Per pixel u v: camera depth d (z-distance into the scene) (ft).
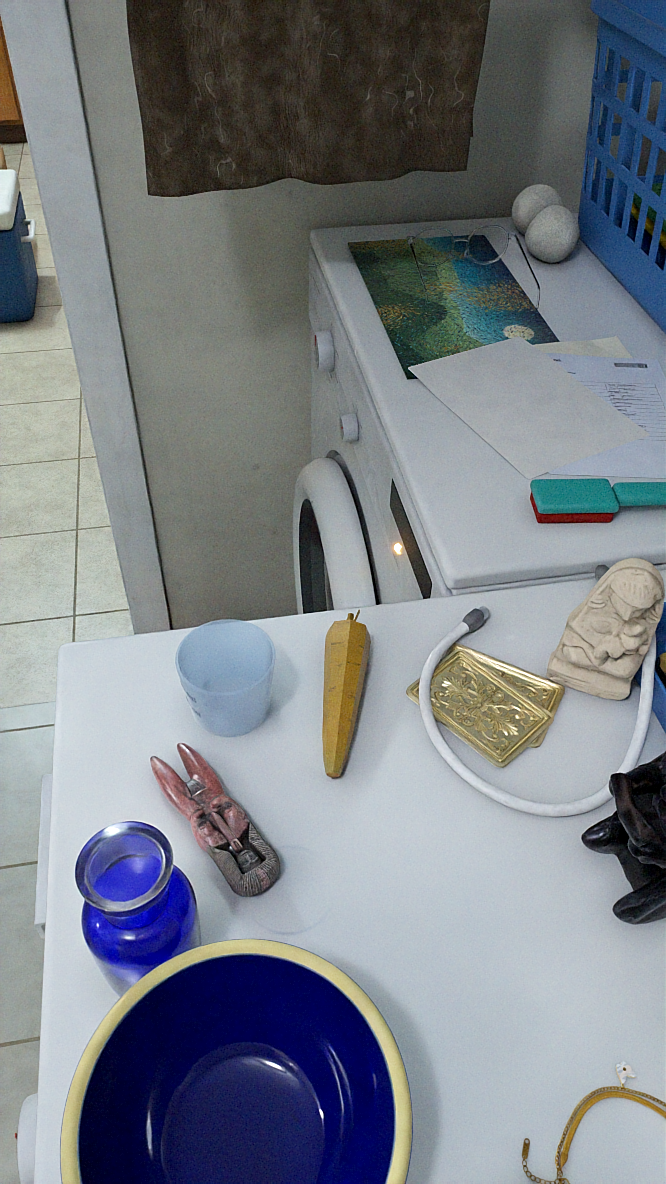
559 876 1.708
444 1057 1.473
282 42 2.590
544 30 3.579
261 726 1.949
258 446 4.788
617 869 1.720
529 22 3.548
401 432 2.759
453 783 1.853
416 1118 1.409
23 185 12.434
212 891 1.674
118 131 3.554
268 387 4.535
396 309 3.308
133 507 4.853
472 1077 1.452
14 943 4.801
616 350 3.131
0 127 13.467
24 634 6.404
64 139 3.485
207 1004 1.402
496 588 2.378
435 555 2.417
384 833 1.767
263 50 2.581
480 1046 1.487
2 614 6.542
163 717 1.962
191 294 4.101
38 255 10.849
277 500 5.083
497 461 2.660
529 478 2.599
